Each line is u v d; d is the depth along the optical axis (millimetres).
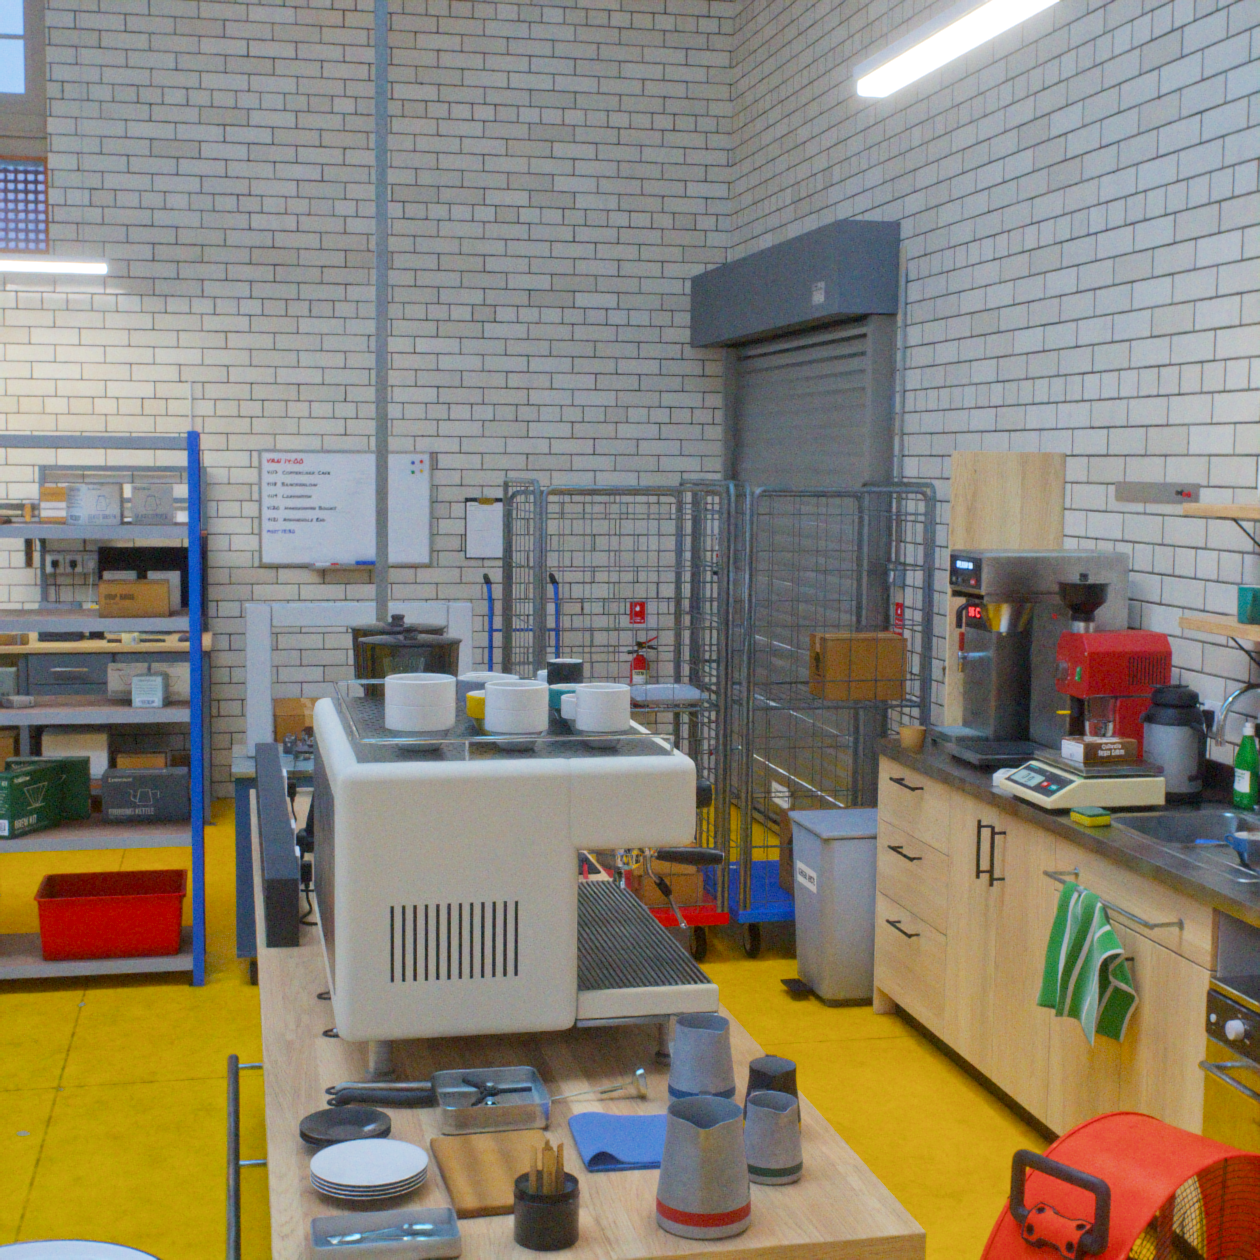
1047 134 6049
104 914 6123
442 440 9668
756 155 9396
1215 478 5033
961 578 5379
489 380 9693
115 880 6481
